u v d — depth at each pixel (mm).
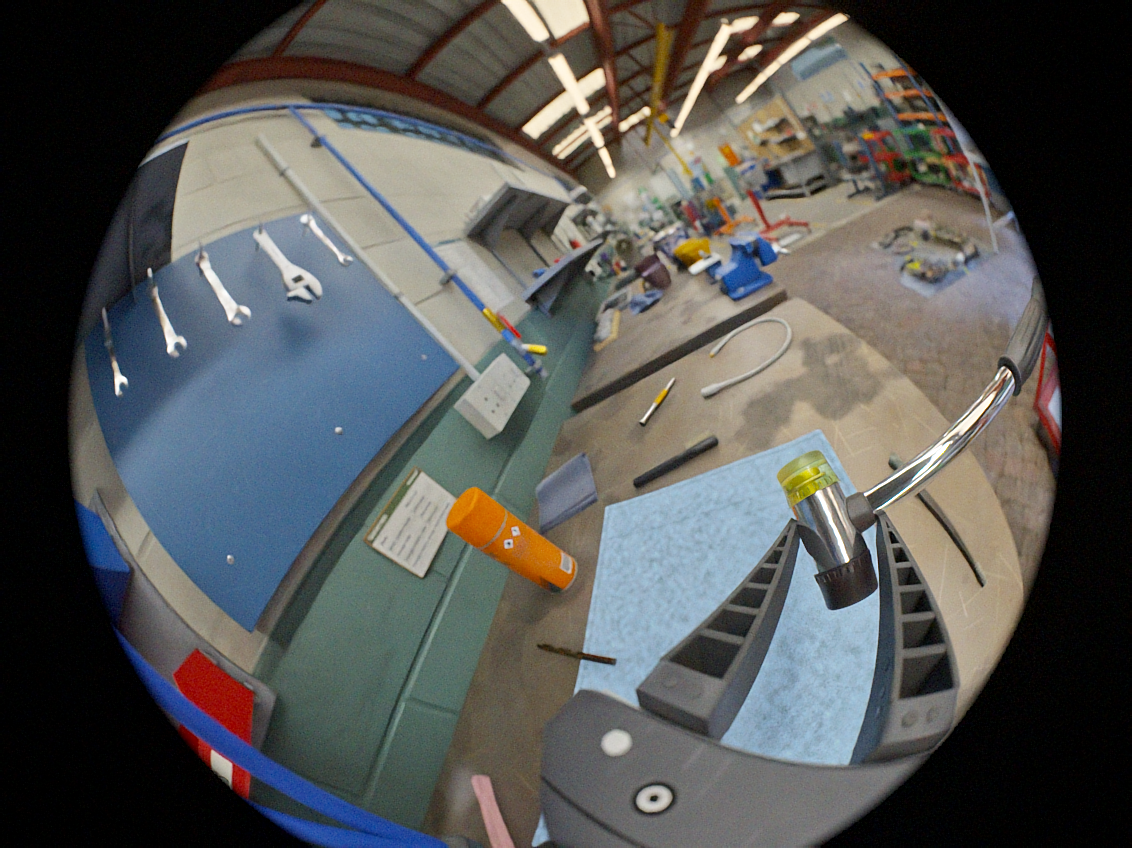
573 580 383
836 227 1986
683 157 5854
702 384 514
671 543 323
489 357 714
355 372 389
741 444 357
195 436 168
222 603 132
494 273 911
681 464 412
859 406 248
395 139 757
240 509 197
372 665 252
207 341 197
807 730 87
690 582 269
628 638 263
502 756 206
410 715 242
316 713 155
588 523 457
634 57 1889
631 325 1087
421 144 904
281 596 210
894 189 1332
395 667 272
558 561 376
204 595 124
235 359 233
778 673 144
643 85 3219
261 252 280
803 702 109
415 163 803
